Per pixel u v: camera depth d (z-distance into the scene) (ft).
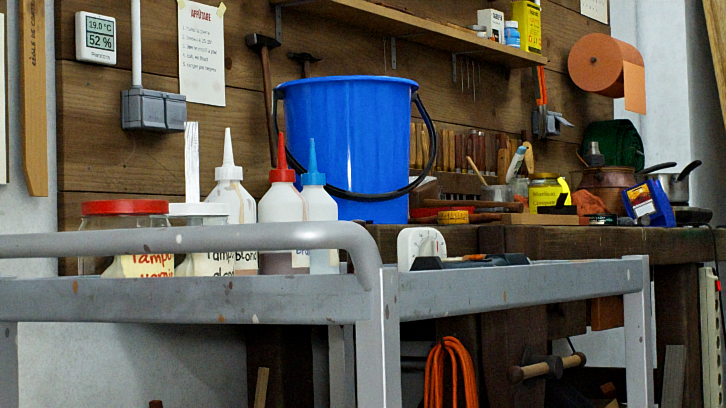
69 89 7.270
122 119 7.625
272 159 8.742
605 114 15.068
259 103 8.900
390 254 6.525
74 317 3.595
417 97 7.688
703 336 11.564
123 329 7.676
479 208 8.425
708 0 15.812
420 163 10.697
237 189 4.481
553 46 13.727
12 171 6.955
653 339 16.260
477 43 11.114
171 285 3.400
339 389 5.463
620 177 11.541
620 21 15.898
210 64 8.418
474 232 7.406
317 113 7.181
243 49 8.765
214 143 8.430
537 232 7.757
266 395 8.345
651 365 4.778
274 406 8.308
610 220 9.855
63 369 7.224
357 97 7.144
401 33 10.460
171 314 3.398
